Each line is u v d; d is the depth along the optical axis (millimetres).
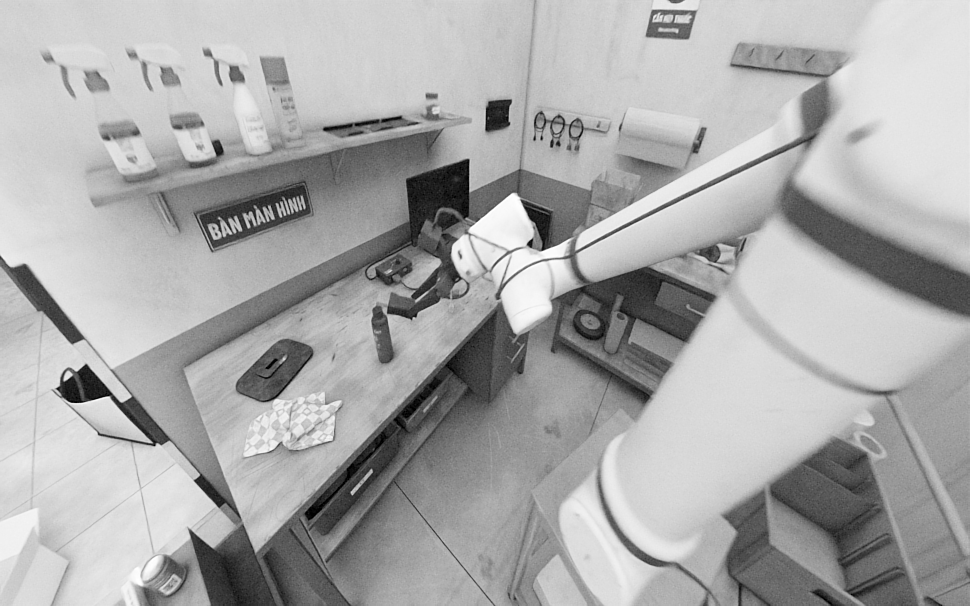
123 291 750
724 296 273
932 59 127
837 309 185
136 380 826
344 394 888
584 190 2164
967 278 144
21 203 570
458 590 1183
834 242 182
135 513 1274
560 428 1748
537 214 2251
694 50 1502
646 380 1826
